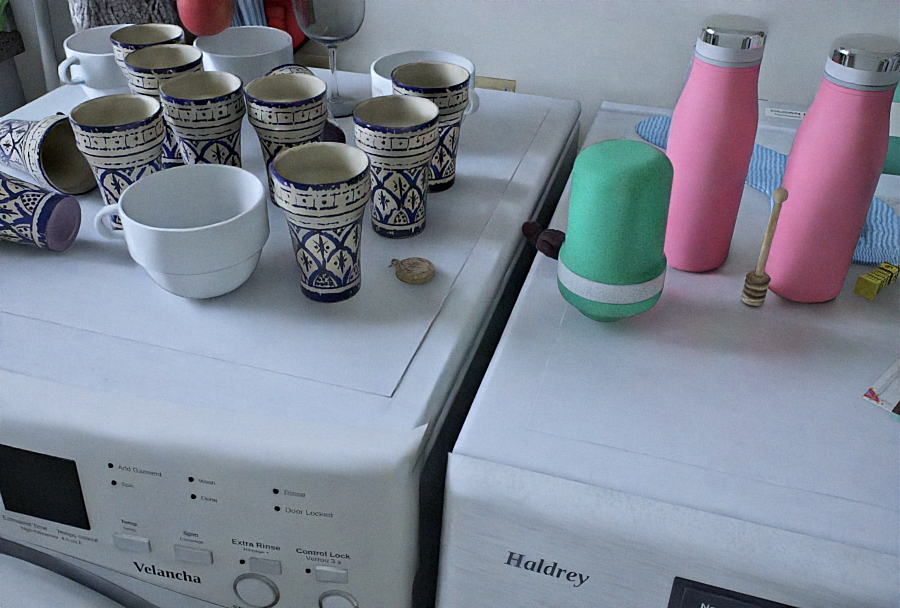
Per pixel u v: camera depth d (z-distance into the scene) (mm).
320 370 647
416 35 1280
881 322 717
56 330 688
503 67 1266
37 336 681
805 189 685
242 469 583
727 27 664
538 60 1243
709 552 527
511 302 853
